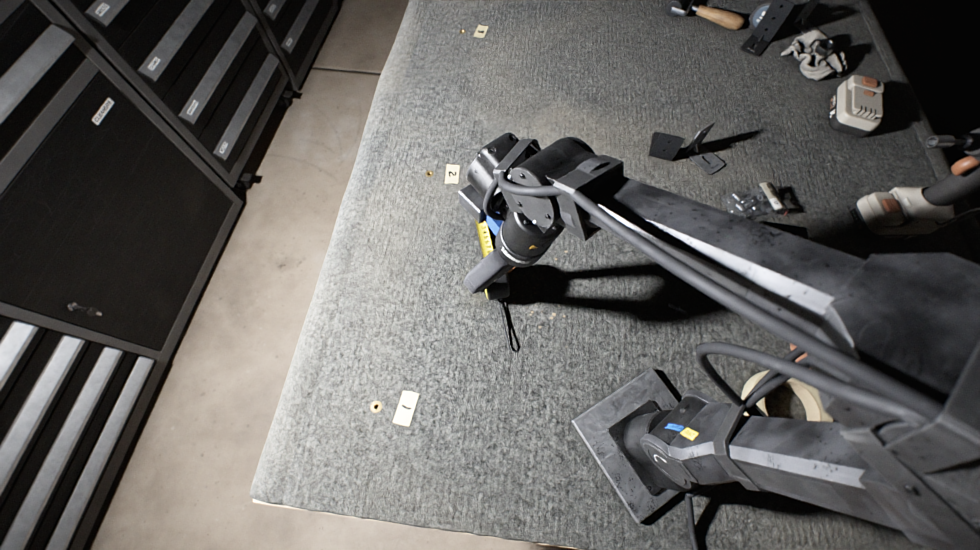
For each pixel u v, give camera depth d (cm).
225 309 145.4
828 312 17.2
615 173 28.3
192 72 129.2
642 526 49.3
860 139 76.6
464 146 75.3
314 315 61.2
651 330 60.1
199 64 131.5
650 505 49.4
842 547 48.2
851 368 14.6
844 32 90.8
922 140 76.7
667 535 48.9
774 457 27.3
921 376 14.4
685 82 83.0
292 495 50.6
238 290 148.6
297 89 189.2
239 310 145.3
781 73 84.5
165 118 122.1
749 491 50.9
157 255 125.1
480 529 49.1
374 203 69.7
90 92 99.2
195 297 142.9
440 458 52.5
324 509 50.0
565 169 29.3
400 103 80.1
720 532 49.0
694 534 48.1
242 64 151.6
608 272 64.2
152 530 115.7
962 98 171.0
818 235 67.3
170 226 128.7
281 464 52.0
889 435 16.0
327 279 63.6
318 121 185.0
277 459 52.3
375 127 77.5
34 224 90.9
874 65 86.0
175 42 118.9
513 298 62.2
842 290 17.3
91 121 100.4
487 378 57.0
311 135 181.3
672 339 59.5
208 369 136.1
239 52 148.8
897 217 62.8
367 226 67.7
